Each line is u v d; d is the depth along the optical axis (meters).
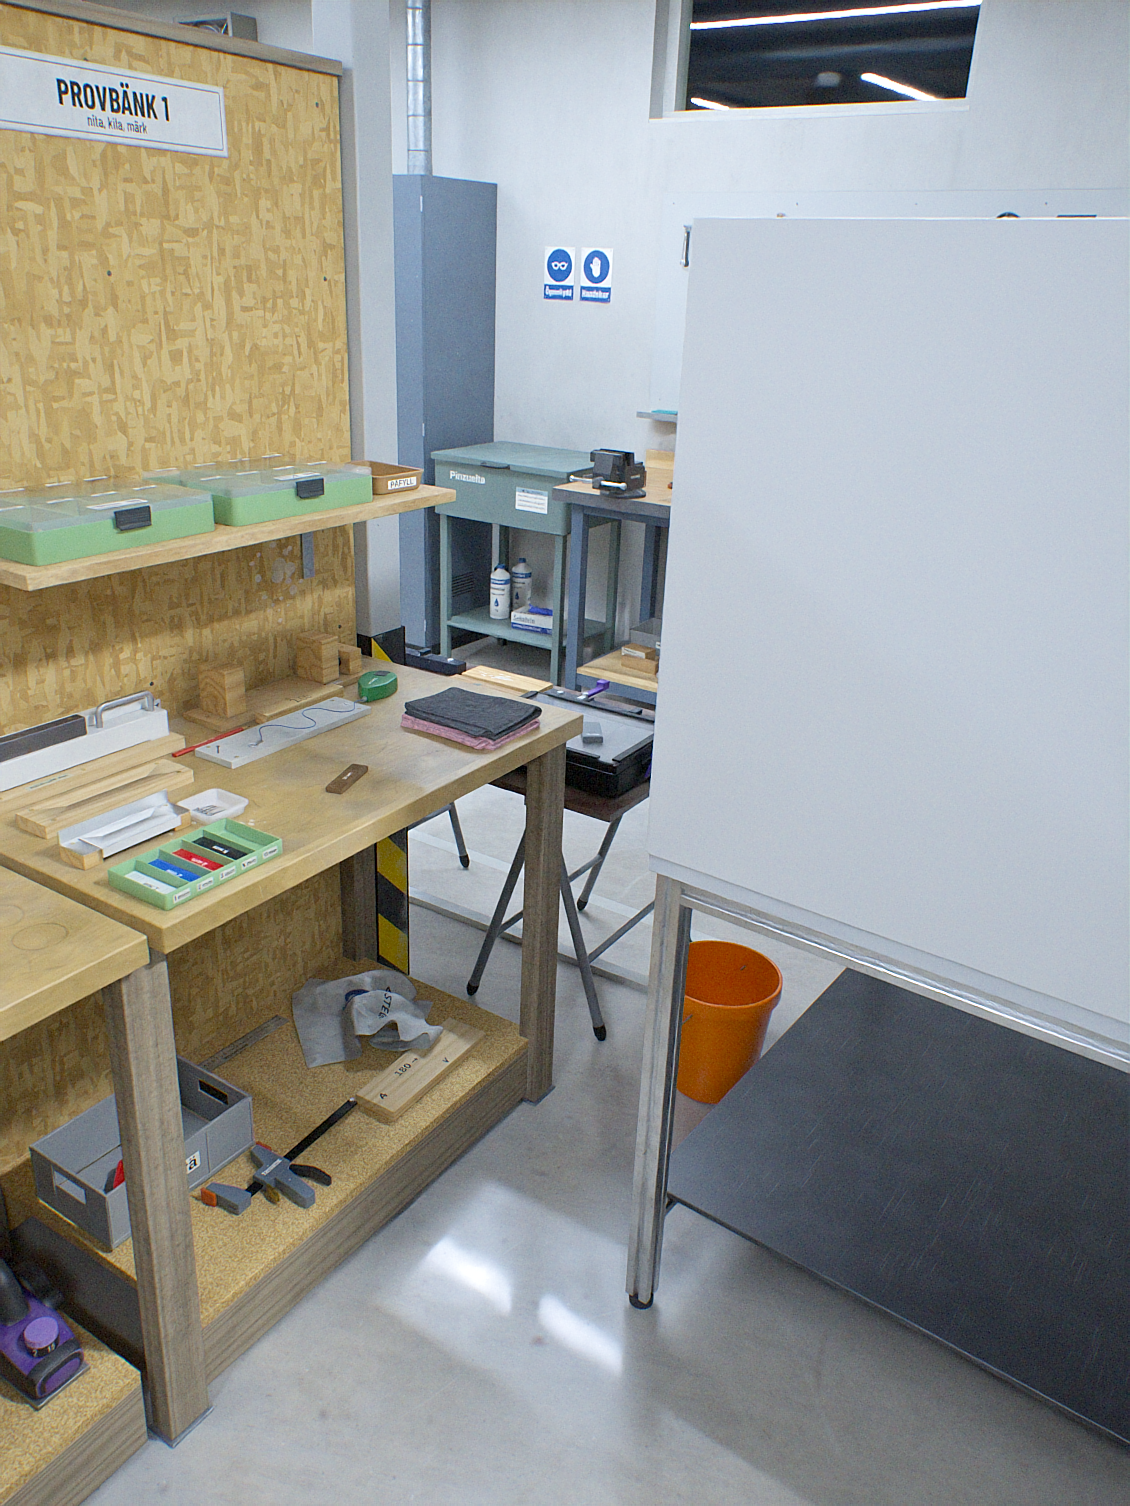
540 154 4.778
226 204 1.986
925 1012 2.491
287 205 2.091
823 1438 1.839
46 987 1.354
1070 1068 2.336
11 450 1.776
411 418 4.917
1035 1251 1.896
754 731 1.551
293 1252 1.962
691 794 1.641
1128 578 1.232
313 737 2.074
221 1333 1.856
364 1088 2.277
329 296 2.221
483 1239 2.176
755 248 1.364
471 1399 1.876
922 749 1.420
